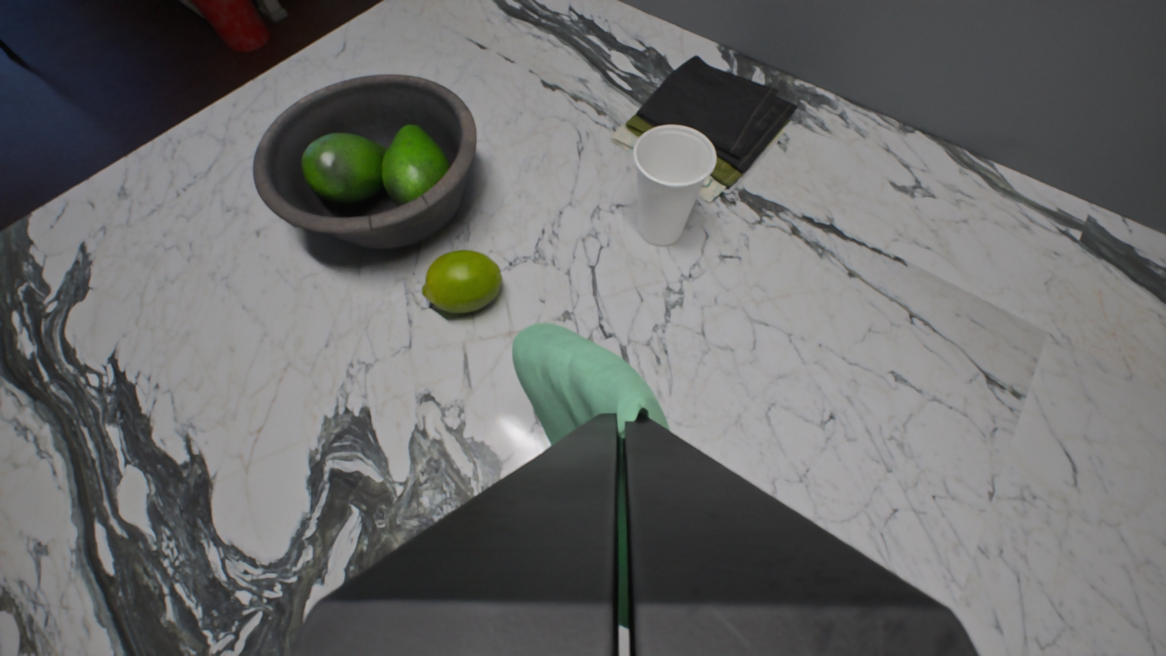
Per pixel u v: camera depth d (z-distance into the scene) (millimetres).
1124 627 320
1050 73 434
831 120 544
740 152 489
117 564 333
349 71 577
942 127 521
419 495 355
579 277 444
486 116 543
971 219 479
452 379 397
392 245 426
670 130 399
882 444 375
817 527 50
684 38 612
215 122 535
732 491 62
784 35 550
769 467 366
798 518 53
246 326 418
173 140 522
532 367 213
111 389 391
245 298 431
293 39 1761
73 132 1531
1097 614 323
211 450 369
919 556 339
